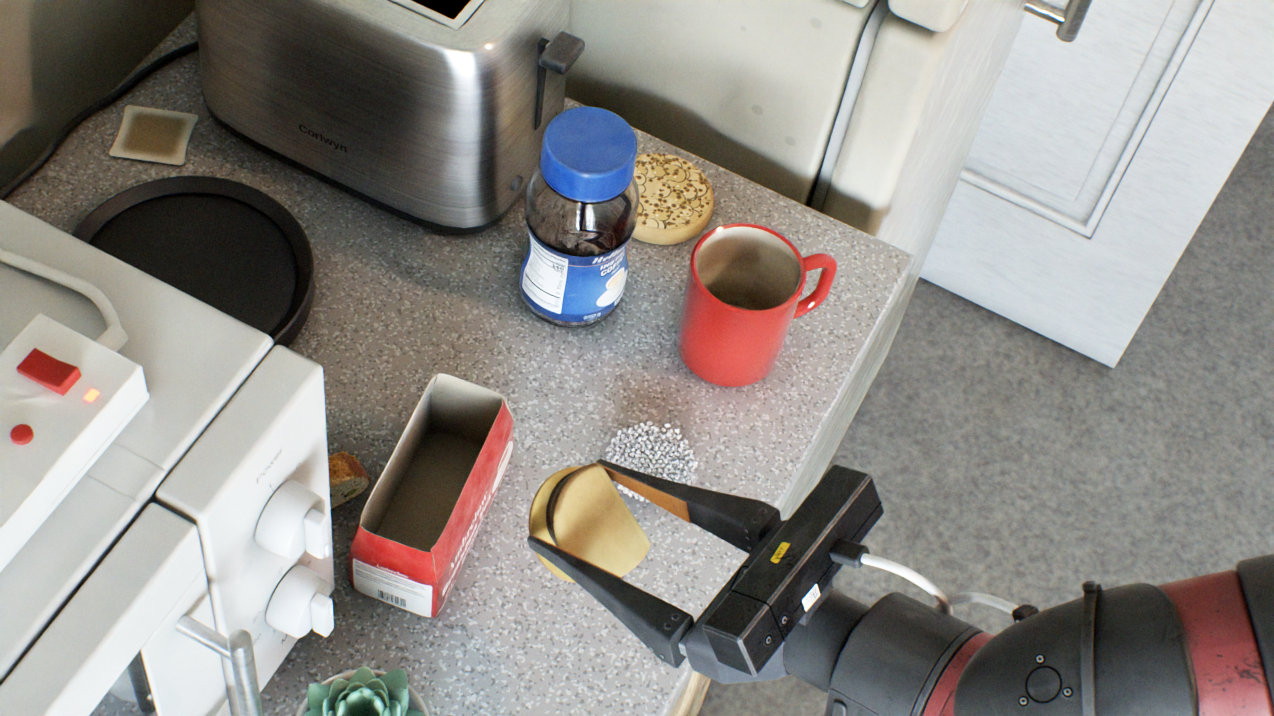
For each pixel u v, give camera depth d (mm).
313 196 1334
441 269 1305
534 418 1236
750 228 1235
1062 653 725
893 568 877
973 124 1898
